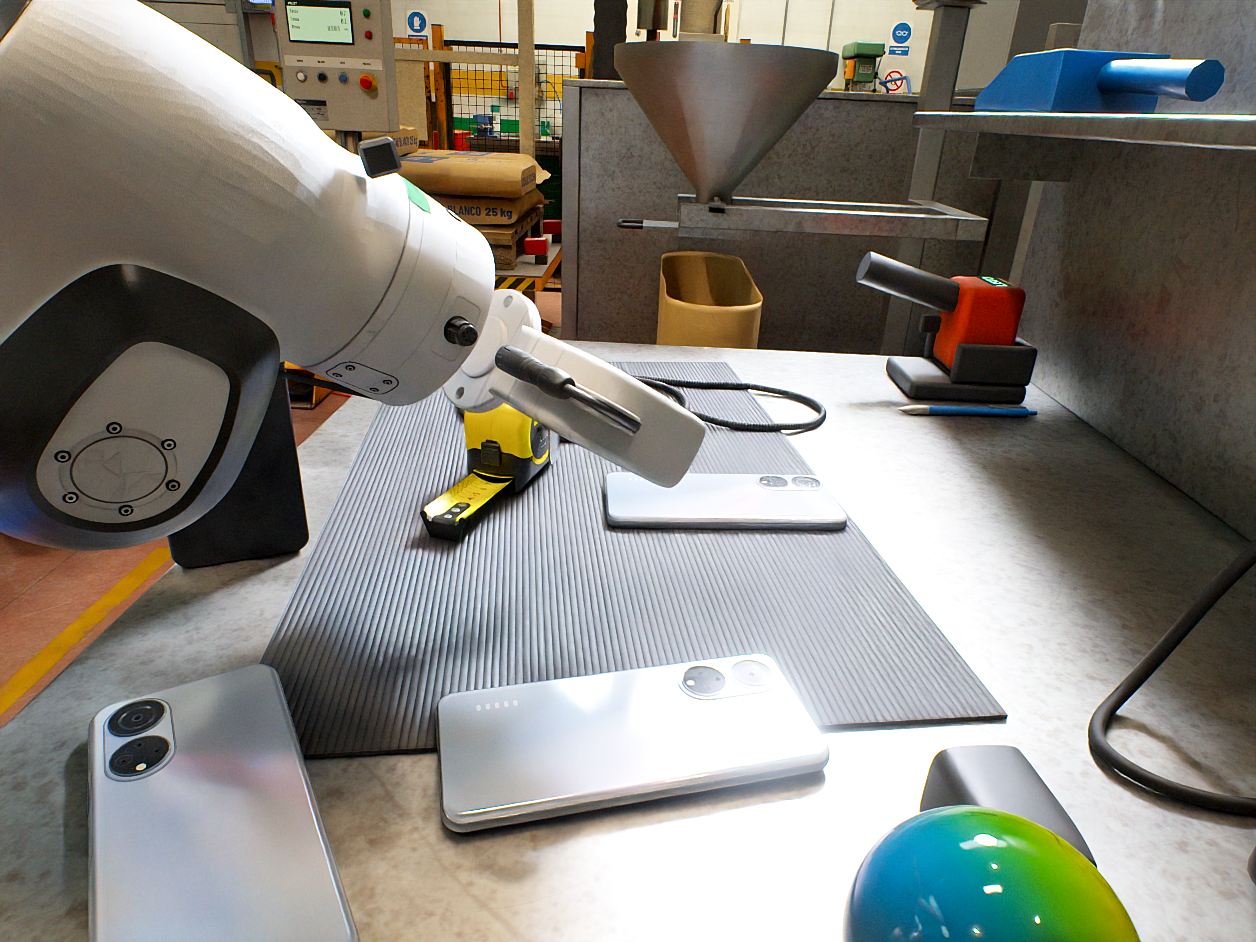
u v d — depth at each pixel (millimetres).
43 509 256
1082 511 600
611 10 3542
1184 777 356
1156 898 299
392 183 303
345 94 2651
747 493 576
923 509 592
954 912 158
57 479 254
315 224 273
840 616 455
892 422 759
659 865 303
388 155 285
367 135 2999
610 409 312
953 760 305
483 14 5455
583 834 315
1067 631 456
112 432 254
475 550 504
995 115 648
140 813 301
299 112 275
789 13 5405
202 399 265
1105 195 766
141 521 278
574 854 306
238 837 294
